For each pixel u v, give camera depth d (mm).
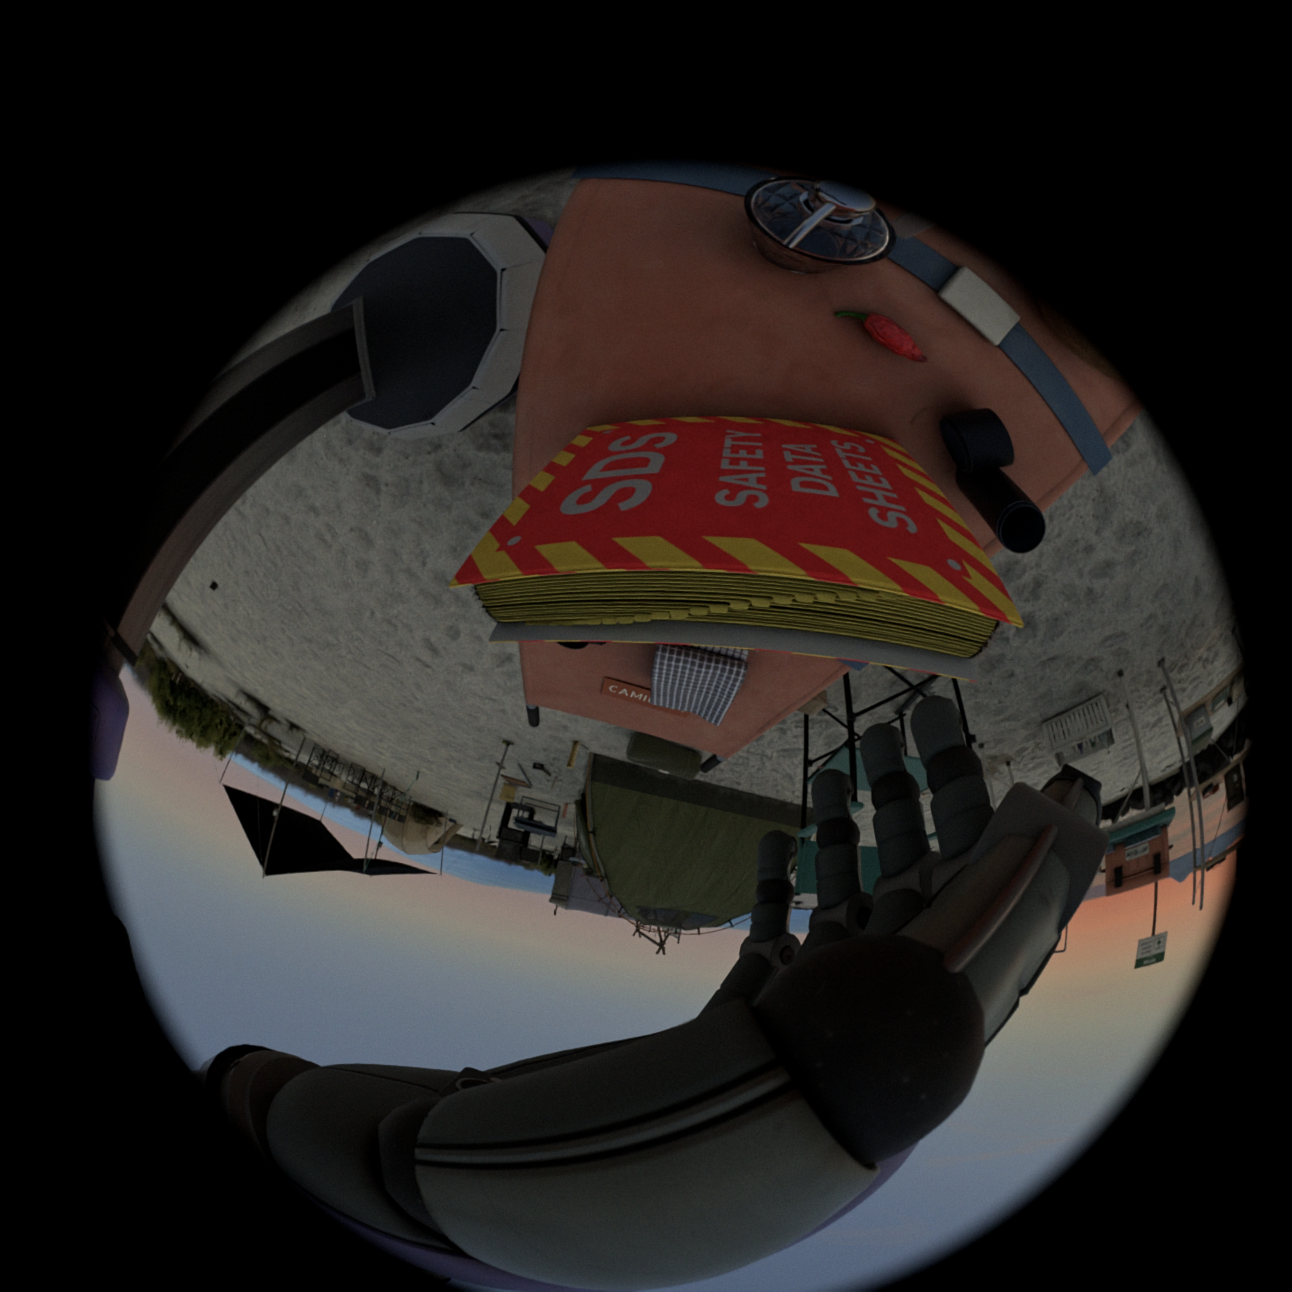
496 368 345
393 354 234
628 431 241
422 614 1376
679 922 3064
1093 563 460
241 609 1241
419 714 2578
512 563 161
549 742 2639
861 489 165
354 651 1739
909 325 101
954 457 195
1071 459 111
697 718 817
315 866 4714
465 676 1879
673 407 245
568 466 215
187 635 1421
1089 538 408
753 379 205
